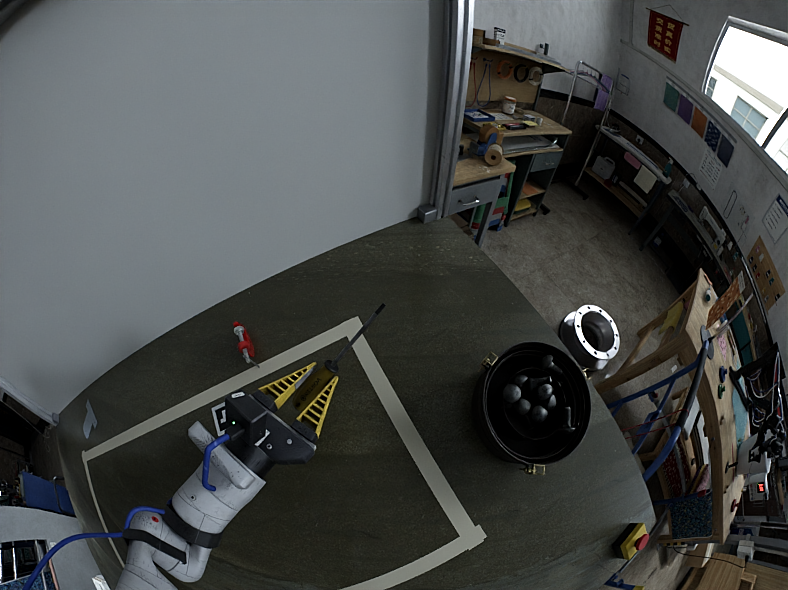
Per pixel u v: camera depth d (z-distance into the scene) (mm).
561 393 385
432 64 346
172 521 155
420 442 406
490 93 1187
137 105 167
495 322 515
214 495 195
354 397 450
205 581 234
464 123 1244
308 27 217
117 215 272
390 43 288
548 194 2252
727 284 777
